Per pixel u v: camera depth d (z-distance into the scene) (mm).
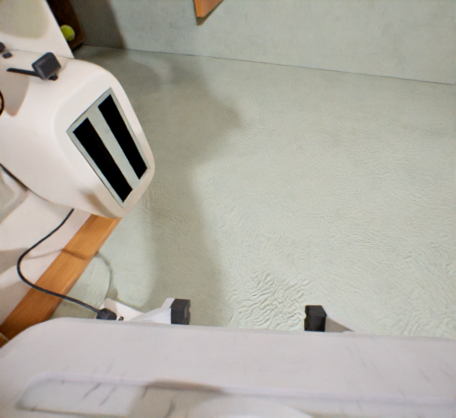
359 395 87
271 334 120
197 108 973
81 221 669
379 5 859
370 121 860
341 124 861
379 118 865
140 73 1171
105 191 454
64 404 84
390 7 853
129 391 90
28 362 98
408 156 756
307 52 1048
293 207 680
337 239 617
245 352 107
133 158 537
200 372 96
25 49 458
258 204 694
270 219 664
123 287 587
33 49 469
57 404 84
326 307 166
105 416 80
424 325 496
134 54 1293
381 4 856
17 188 503
